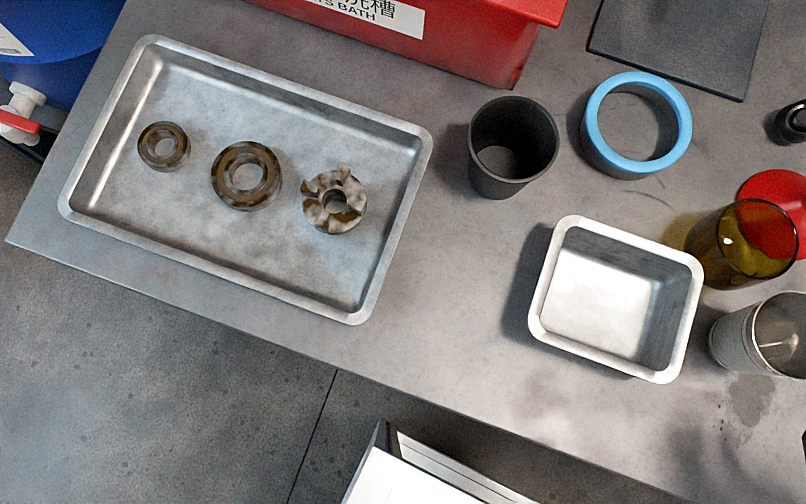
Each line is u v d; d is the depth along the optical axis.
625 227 0.652
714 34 0.692
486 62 0.637
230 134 0.664
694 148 0.672
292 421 1.427
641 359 0.615
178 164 0.646
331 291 0.630
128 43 0.688
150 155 0.642
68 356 1.450
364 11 0.627
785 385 0.620
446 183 0.659
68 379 1.439
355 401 1.438
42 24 0.836
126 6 0.697
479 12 0.564
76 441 1.411
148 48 0.659
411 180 0.628
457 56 0.645
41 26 0.839
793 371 0.550
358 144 0.664
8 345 1.453
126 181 0.651
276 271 0.634
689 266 0.583
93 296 1.480
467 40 0.612
